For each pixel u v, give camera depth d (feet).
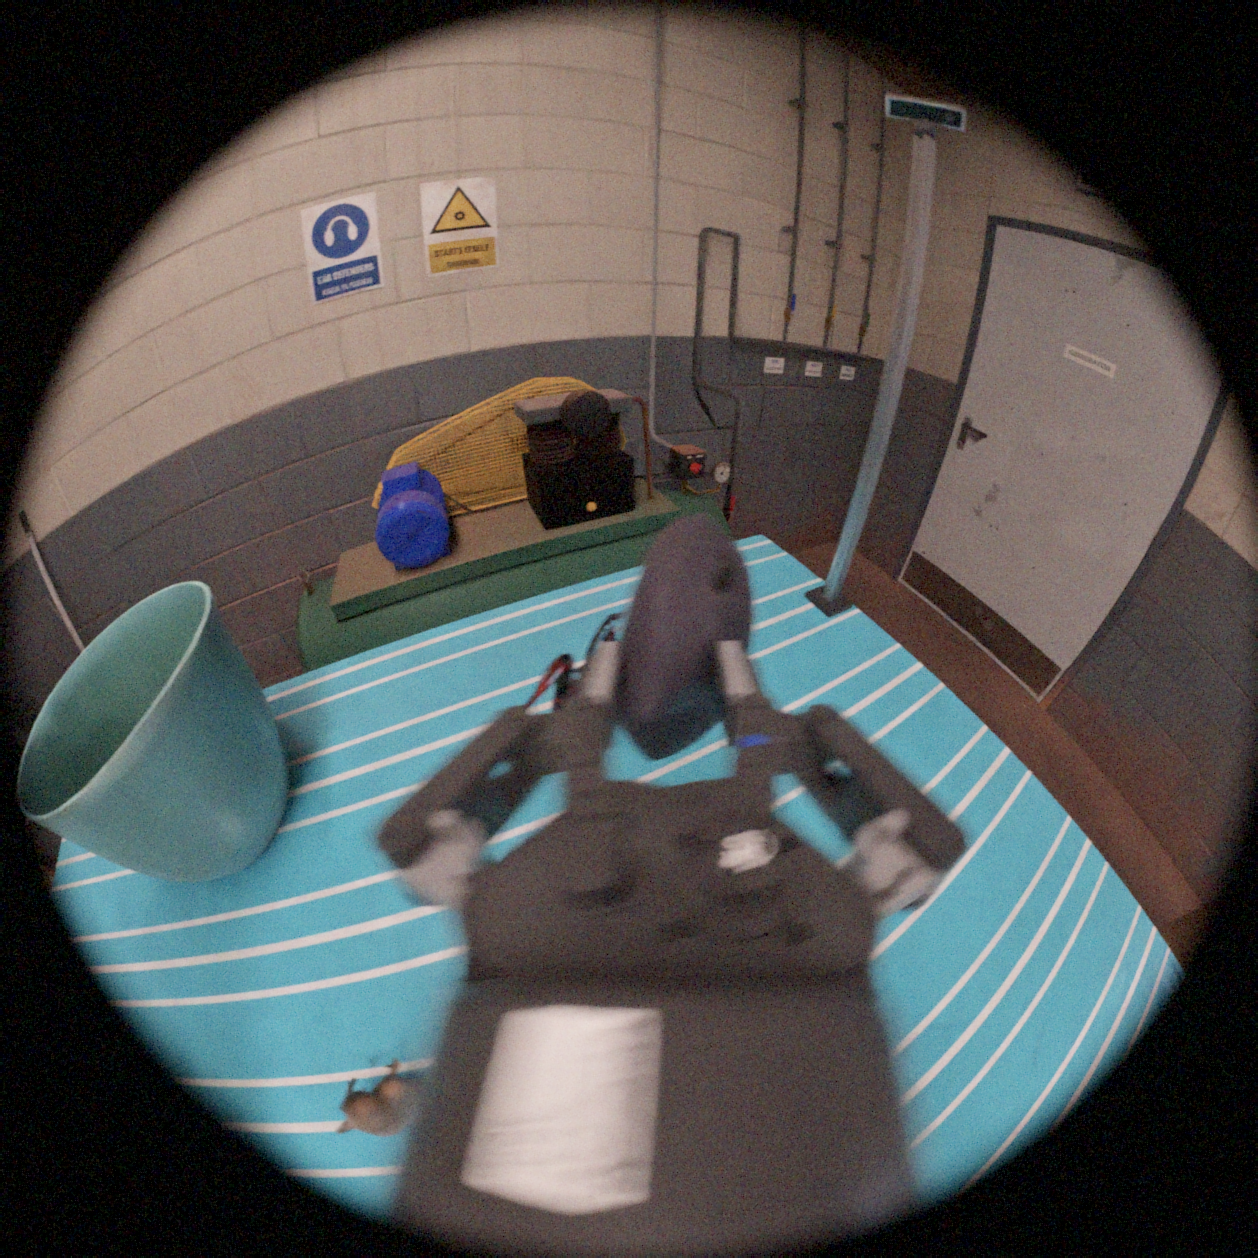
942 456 5.578
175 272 1.376
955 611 6.327
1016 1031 0.603
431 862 0.259
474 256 2.855
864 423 6.547
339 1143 0.415
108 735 0.778
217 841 0.771
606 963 0.183
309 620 3.111
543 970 0.178
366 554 3.586
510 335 3.584
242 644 4.036
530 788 0.383
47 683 2.170
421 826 0.261
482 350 3.575
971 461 5.146
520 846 0.256
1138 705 3.320
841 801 0.316
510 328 3.533
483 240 2.776
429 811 0.274
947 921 0.945
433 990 0.844
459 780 0.305
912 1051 0.667
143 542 2.609
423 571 3.334
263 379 2.599
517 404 3.271
